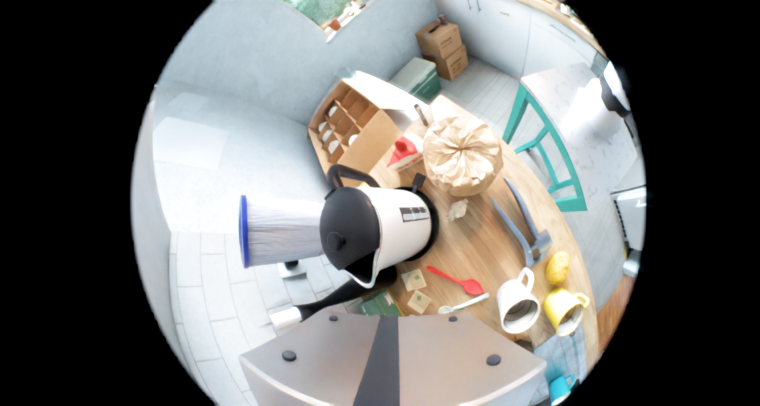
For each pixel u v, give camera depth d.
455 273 0.303
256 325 0.162
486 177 0.202
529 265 0.203
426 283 0.336
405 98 0.589
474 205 0.297
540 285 0.187
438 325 0.068
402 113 0.592
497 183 0.272
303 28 0.462
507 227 0.253
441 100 0.347
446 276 0.305
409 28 0.798
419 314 0.333
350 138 0.574
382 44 0.864
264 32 0.314
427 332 0.061
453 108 0.329
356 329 0.066
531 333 0.163
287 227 0.216
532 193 0.225
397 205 0.218
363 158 0.536
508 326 0.161
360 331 0.064
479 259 0.279
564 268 0.139
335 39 0.659
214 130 0.297
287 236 0.209
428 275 0.336
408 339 0.056
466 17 0.556
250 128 0.520
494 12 0.325
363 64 0.958
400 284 0.371
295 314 0.156
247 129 0.497
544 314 0.159
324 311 0.085
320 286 0.367
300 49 0.583
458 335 0.052
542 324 0.153
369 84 0.632
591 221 0.414
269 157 0.542
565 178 0.616
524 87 0.220
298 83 0.787
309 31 0.505
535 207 0.220
